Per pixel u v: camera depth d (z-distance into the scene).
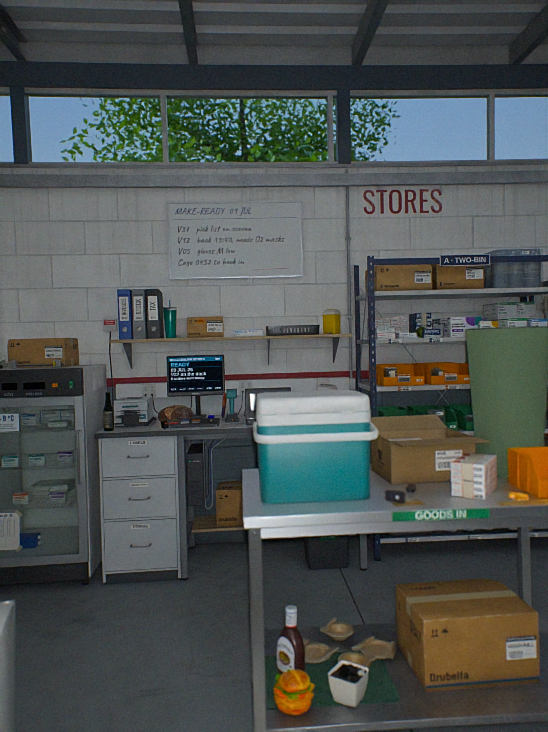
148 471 3.457
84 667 2.607
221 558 3.837
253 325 4.102
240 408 4.019
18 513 3.388
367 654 2.186
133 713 2.276
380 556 3.801
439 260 3.689
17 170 3.962
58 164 4.022
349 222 4.125
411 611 2.087
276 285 4.104
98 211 4.006
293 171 4.086
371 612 3.036
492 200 4.189
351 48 4.146
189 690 2.409
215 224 4.047
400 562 3.694
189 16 3.466
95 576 3.610
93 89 4.022
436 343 4.195
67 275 4.005
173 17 3.733
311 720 1.849
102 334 4.034
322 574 3.534
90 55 4.031
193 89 4.061
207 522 3.926
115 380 4.050
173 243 4.032
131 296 3.814
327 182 4.055
